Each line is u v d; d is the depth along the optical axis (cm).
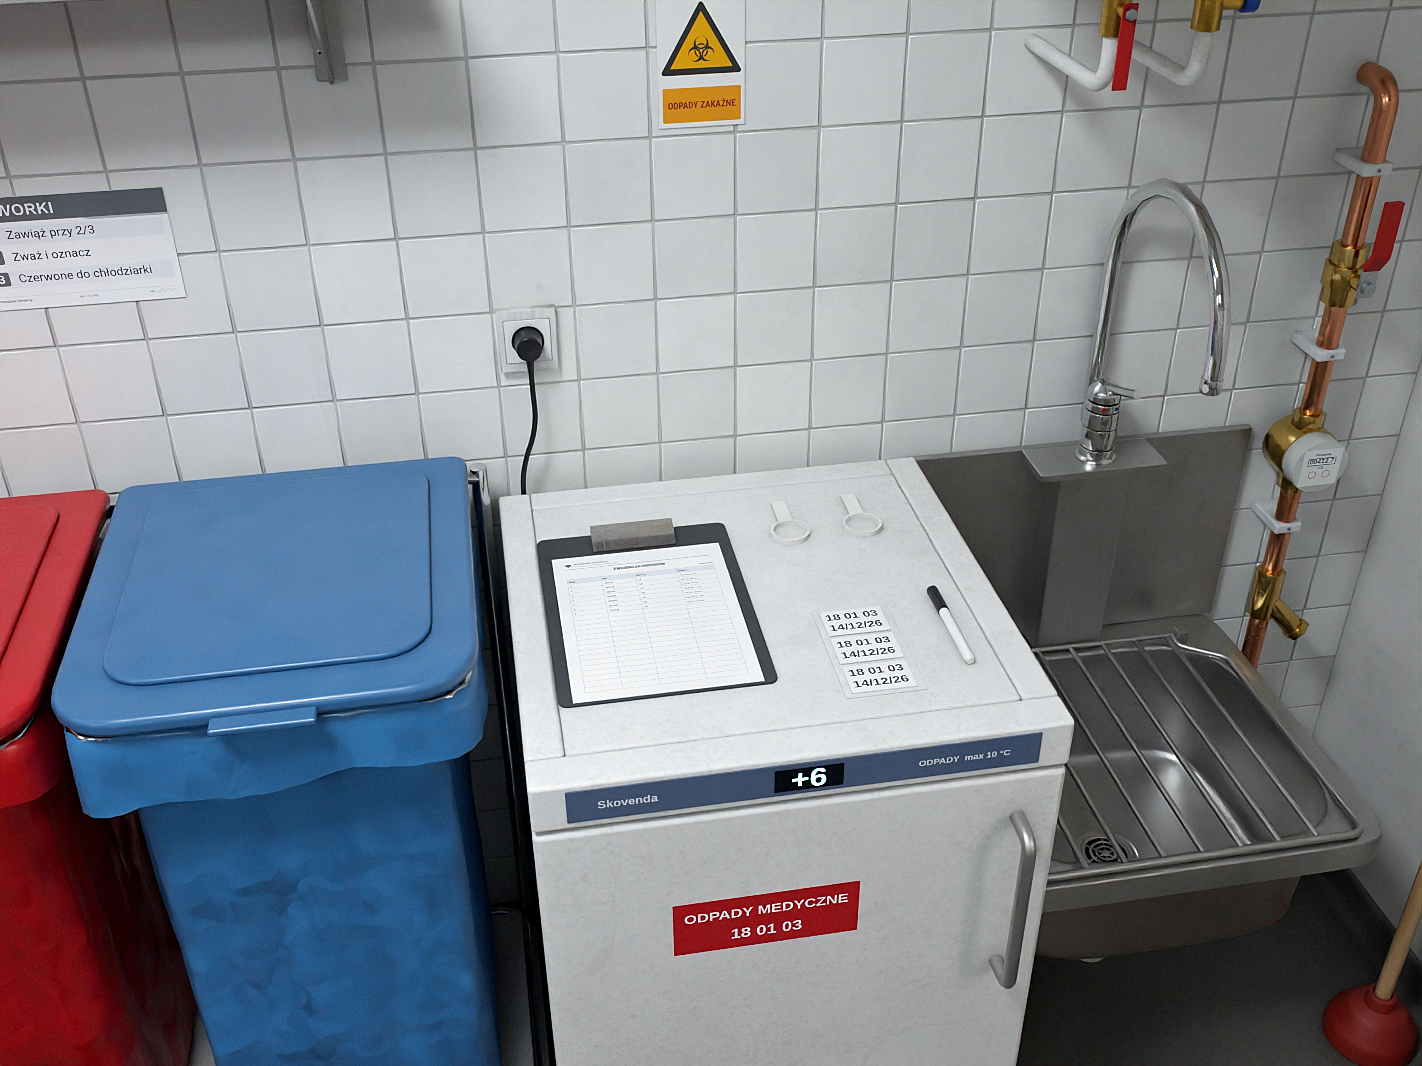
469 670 139.7
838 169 168.3
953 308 180.9
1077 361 188.3
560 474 183.8
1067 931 179.6
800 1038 160.7
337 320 167.4
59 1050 159.8
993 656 150.7
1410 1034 204.3
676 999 153.4
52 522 160.3
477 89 156.1
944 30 161.7
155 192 155.9
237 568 151.9
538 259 167.8
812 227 171.6
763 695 145.6
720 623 155.6
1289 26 168.6
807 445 188.0
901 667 148.9
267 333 166.8
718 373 180.0
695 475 187.4
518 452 181.0
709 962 151.2
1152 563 207.6
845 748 138.6
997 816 146.9
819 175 168.4
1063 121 170.0
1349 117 176.2
